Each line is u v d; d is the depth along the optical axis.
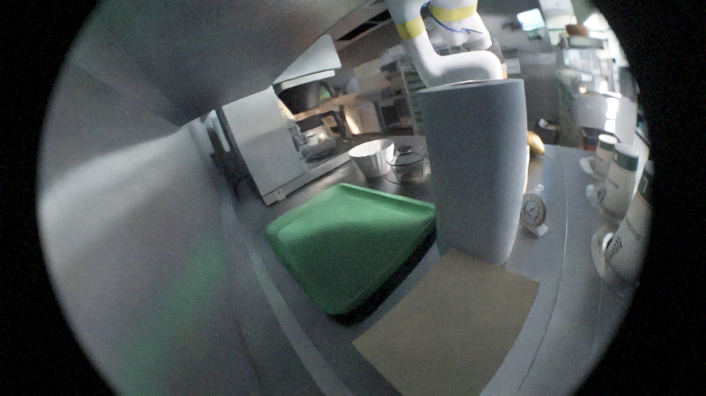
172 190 0.175
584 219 0.174
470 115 0.142
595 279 0.098
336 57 0.673
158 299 0.064
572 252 0.153
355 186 0.535
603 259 0.104
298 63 0.598
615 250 0.088
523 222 0.236
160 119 0.215
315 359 0.145
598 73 0.822
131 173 0.092
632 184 0.090
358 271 0.296
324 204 0.536
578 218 0.184
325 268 0.323
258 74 0.296
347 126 5.737
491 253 0.197
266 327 0.140
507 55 2.216
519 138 0.138
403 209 0.399
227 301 0.161
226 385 0.061
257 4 0.099
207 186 0.447
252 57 0.206
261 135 0.583
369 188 0.544
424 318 0.156
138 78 0.094
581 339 0.063
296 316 0.249
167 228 0.122
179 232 0.144
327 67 0.662
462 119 0.149
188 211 0.202
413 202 0.385
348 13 0.169
